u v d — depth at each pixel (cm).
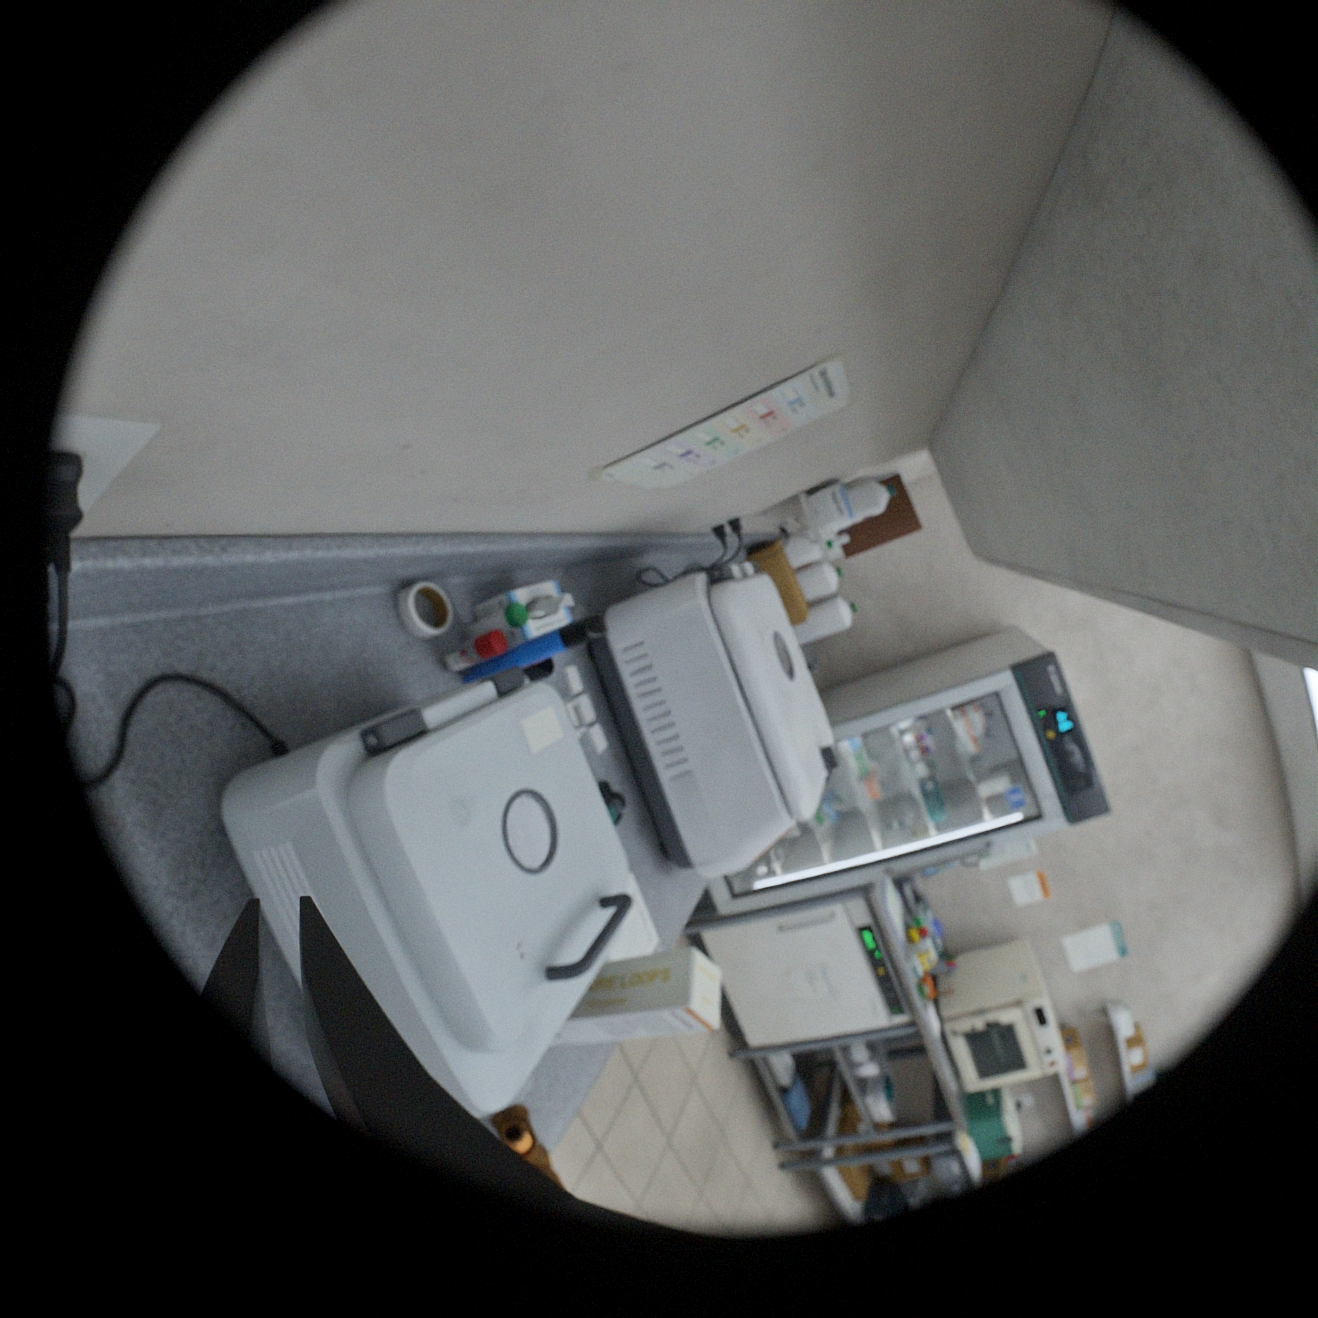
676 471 73.8
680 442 62.1
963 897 272.1
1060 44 22.1
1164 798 246.3
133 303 17.1
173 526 34.2
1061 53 22.8
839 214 31.2
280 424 29.3
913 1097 280.9
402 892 34.2
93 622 35.2
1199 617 39.1
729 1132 214.1
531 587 79.1
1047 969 261.7
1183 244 24.9
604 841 52.8
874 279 41.1
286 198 16.9
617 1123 166.7
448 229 21.6
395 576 62.2
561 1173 138.0
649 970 55.0
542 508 67.7
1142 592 48.2
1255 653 229.3
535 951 40.1
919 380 77.1
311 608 54.1
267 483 34.8
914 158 28.2
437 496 50.2
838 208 30.5
